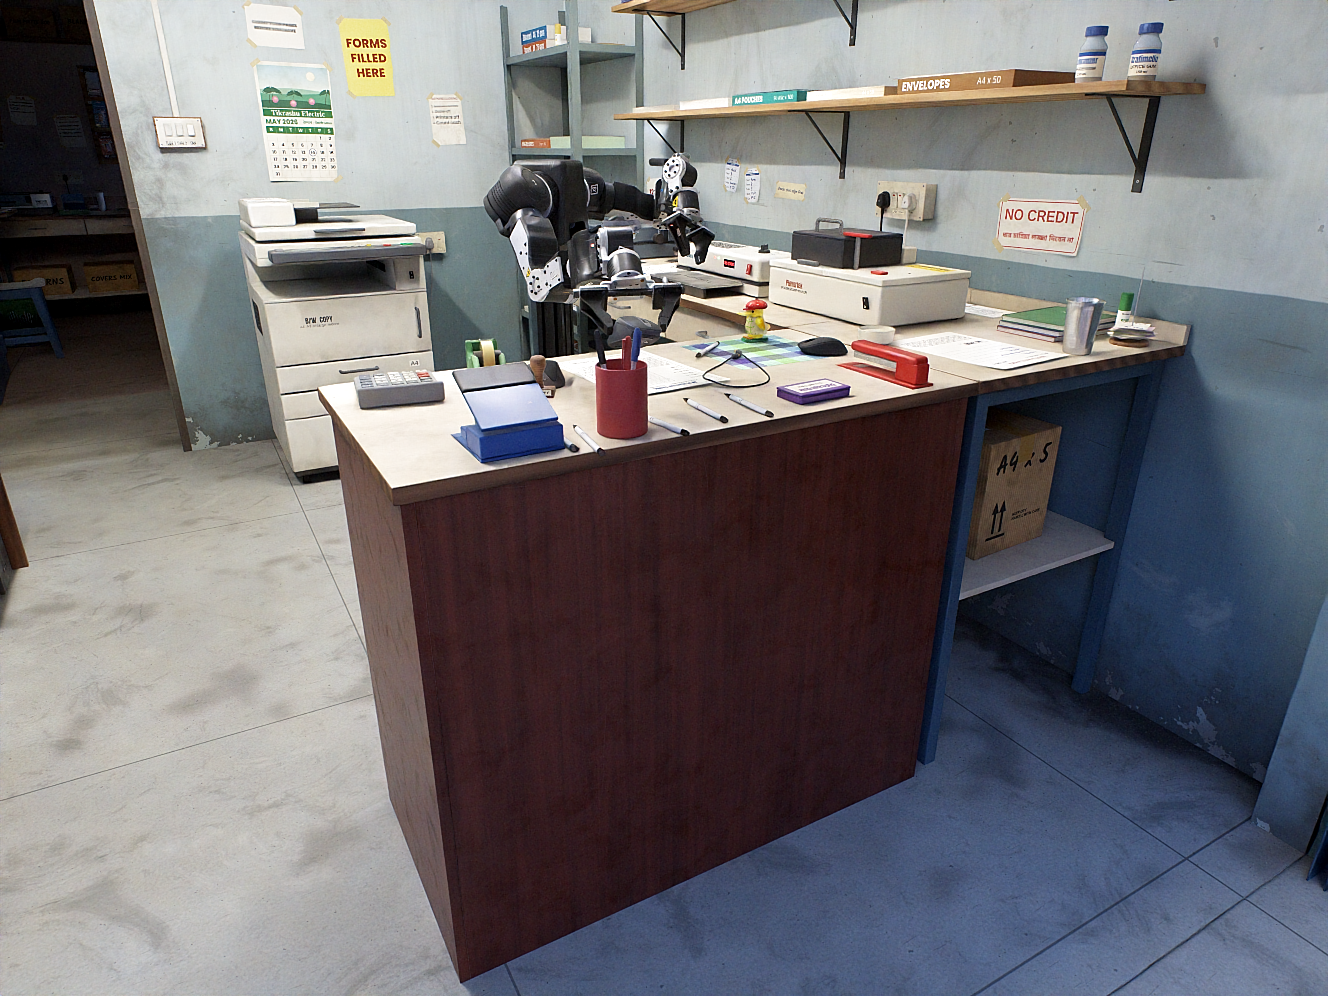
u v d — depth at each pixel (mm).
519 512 1157
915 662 1713
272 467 3636
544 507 1173
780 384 1498
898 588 1609
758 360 1662
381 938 1474
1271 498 1708
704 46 3081
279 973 1412
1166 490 1893
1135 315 1881
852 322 2022
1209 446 1795
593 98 3894
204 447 3858
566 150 3506
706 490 1303
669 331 2501
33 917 1515
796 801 1673
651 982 1396
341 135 3713
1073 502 2105
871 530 1518
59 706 2086
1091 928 1491
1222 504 1794
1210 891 1564
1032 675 2202
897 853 1649
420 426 1277
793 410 1351
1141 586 1989
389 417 1319
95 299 7008
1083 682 2114
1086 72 1694
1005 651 2307
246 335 3790
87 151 6665
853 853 1649
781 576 1445
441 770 1235
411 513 1081
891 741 1764
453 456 1153
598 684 1326
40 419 4281
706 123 3159
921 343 1803
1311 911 1523
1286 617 1725
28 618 2475
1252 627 1787
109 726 2014
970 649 2316
